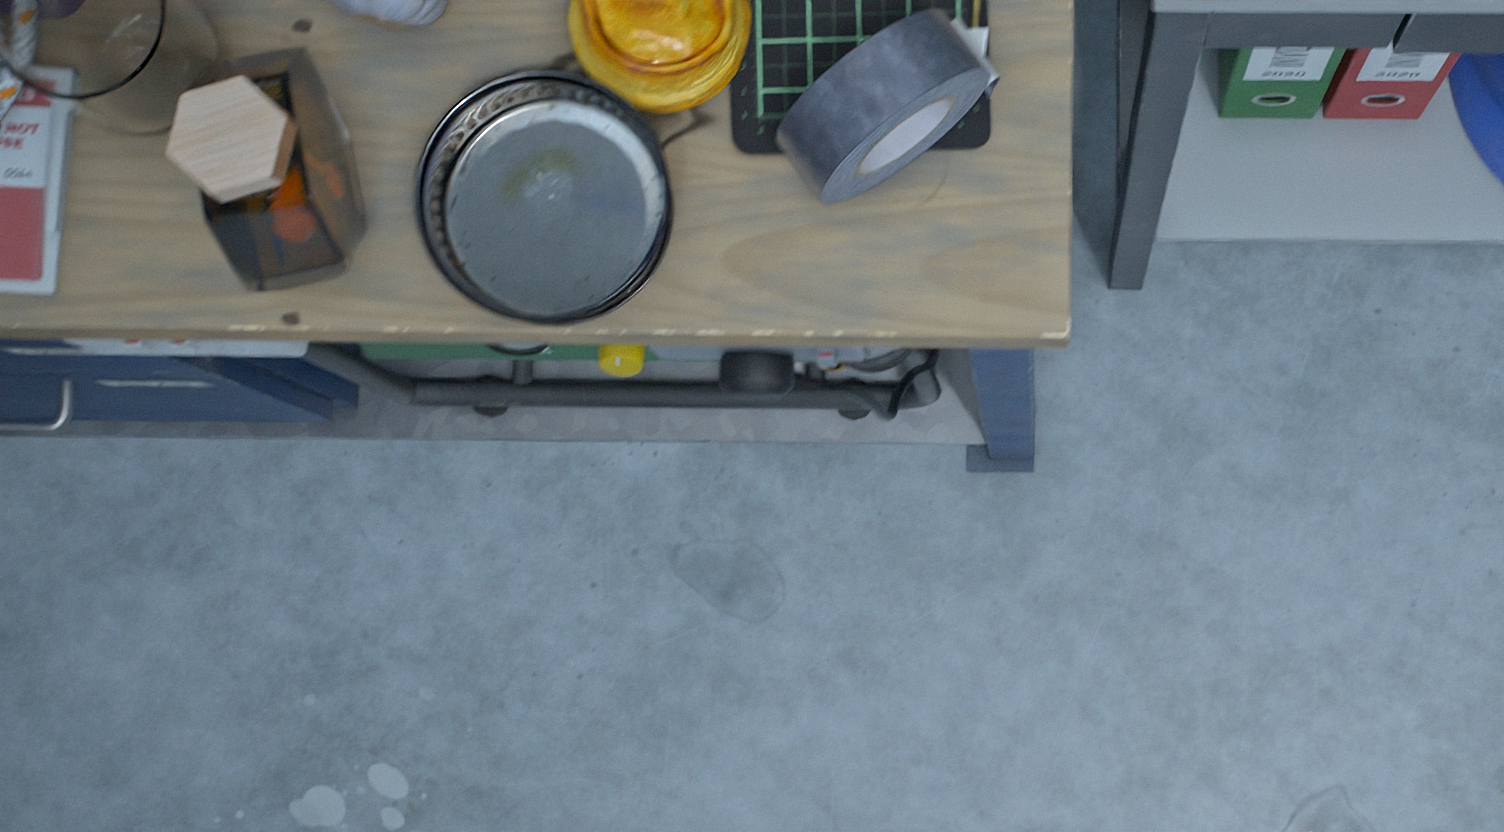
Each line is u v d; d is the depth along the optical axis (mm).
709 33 1137
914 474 2069
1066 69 1187
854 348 1252
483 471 2071
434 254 1141
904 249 1177
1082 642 2053
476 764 2043
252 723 2048
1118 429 2073
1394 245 2090
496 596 2059
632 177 1175
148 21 1191
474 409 1920
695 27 1134
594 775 2042
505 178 1175
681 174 1182
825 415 1934
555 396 1903
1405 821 2034
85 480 2072
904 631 2054
